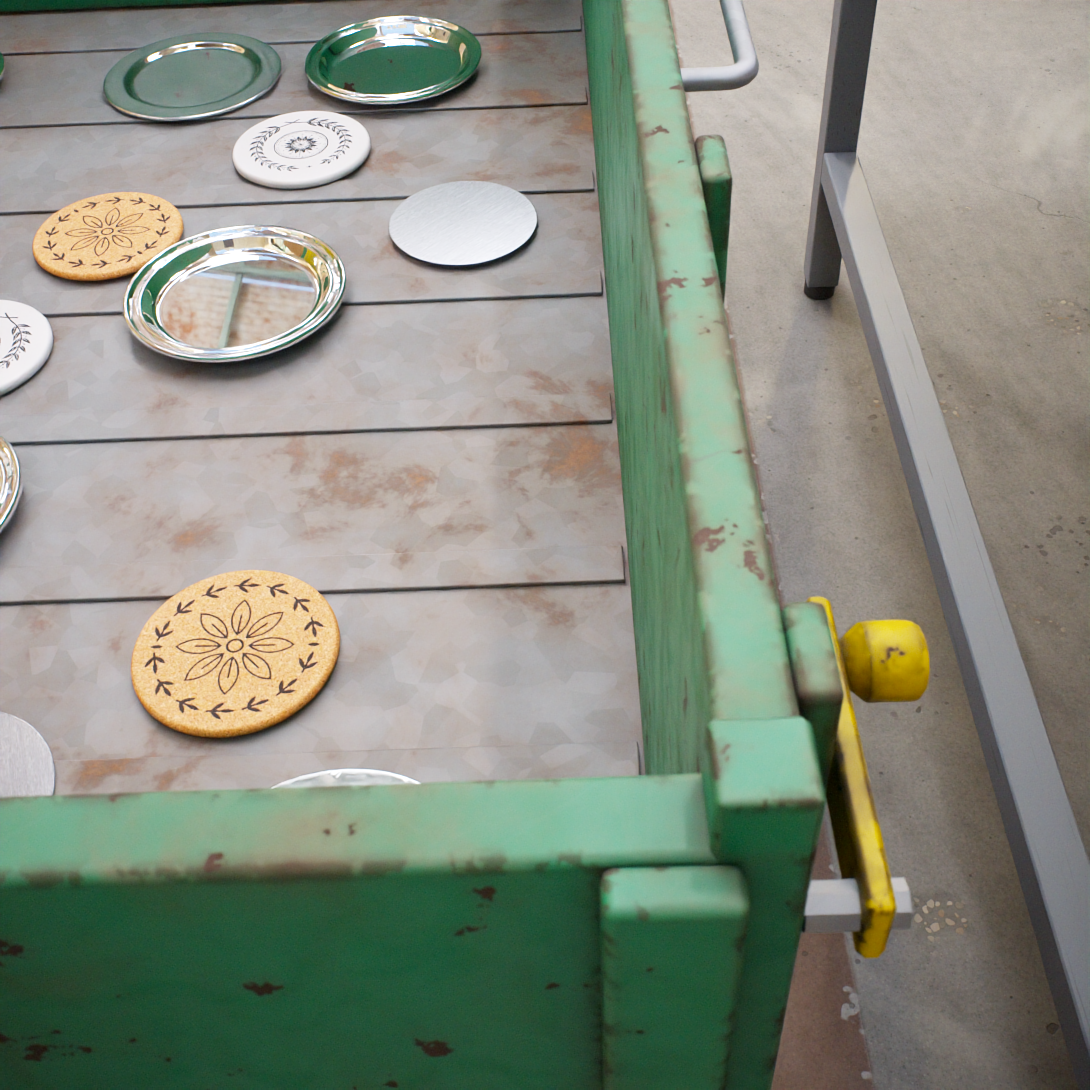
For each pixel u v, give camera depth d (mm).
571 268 889
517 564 699
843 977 1110
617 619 674
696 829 287
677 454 374
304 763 617
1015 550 1438
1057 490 1499
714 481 362
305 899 291
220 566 706
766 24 2324
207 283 883
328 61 1093
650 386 475
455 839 288
